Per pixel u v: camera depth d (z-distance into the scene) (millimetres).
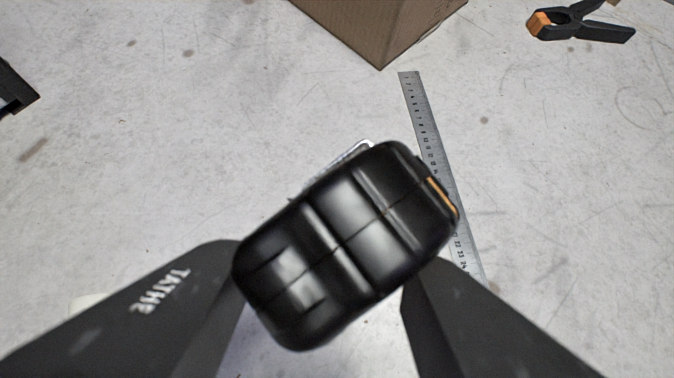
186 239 305
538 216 354
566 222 355
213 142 349
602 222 360
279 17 436
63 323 75
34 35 382
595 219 360
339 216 97
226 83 383
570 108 425
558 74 449
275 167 345
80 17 401
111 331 74
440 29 460
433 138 380
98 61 376
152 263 293
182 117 358
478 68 437
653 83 464
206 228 311
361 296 95
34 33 384
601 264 339
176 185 325
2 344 255
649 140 417
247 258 99
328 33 434
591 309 318
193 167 335
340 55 420
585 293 324
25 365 63
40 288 275
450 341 80
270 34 422
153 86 370
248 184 334
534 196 364
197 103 367
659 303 328
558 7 479
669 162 406
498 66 443
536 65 452
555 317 311
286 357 274
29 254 284
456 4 455
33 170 316
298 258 99
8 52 369
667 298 331
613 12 523
